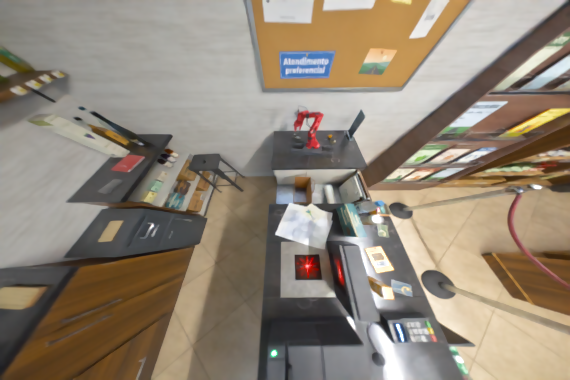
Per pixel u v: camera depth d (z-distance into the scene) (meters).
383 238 0.603
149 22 0.500
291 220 0.650
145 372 0.850
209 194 1.615
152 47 0.568
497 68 0.618
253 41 0.553
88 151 0.828
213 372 0.948
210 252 1.370
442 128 0.839
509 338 1.029
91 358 0.620
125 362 0.748
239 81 0.701
